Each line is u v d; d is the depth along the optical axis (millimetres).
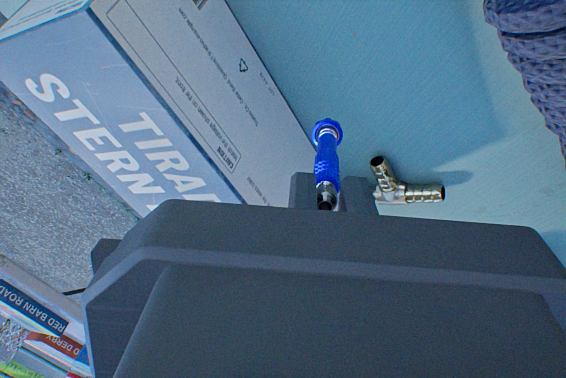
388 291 102
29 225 3379
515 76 285
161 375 80
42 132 2265
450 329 93
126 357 85
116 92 276
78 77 278
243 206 125
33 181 2755
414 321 95
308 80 344
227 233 114
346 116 358
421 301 100
